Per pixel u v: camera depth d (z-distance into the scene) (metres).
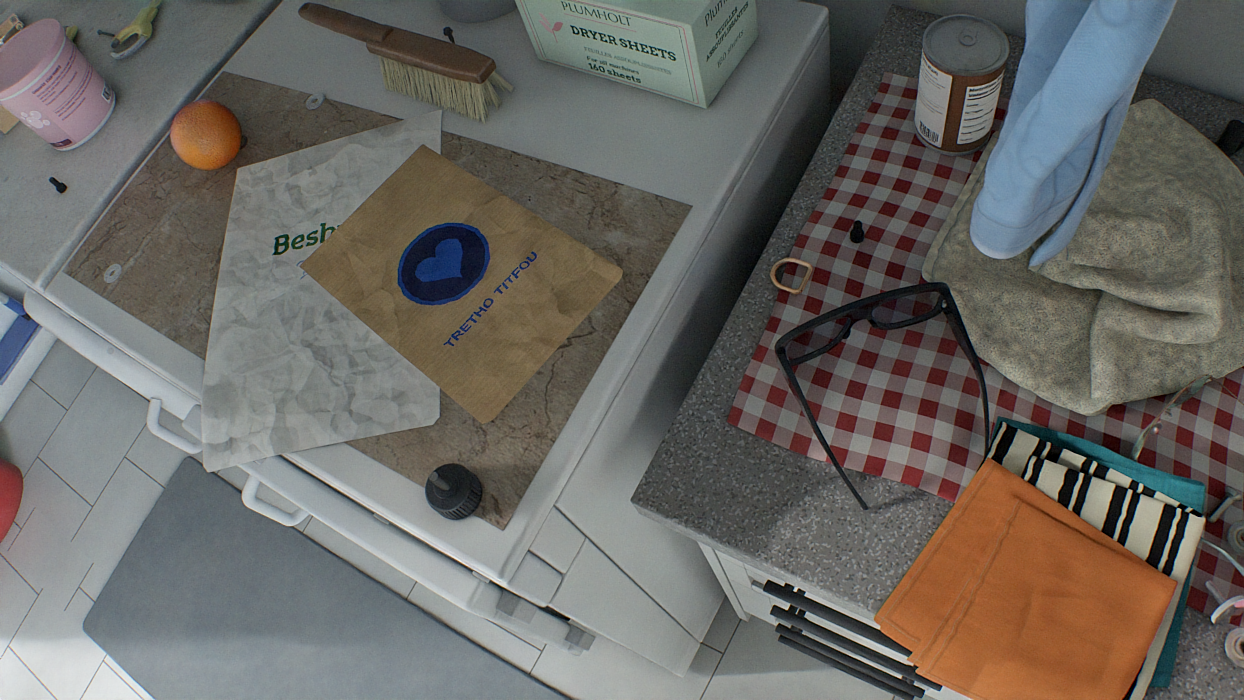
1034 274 0.673
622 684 1.457
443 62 0.772
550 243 0.717
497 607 0.857
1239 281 0.594
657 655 1.159
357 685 1.536
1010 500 0.587
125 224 0.860
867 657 0.801
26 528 1.883
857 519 0.620
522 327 0.684
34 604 1.775
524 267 0.711
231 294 0.770
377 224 0.768
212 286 0.783
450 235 0.744
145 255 0.828
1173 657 0.518
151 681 1.617
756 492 0.646
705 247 0.719
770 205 0.846
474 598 0.808
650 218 0.710
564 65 0.817
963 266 0.679
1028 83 0.350
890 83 0.804
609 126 0.770
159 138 0.938
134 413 1.972
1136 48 0.258
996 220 0.408
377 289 0.732
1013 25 0.816
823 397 0.669
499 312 0.695
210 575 1.707
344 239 0.769
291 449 0.676
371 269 0.744
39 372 2.120
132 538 1.803
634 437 0.734
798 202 0.761
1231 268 0.602
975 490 0.601
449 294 0.713
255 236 0.799
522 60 0.837
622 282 0.686
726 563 0.973
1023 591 0.557
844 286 0.711
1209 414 0.593
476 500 0.615
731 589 1.167
